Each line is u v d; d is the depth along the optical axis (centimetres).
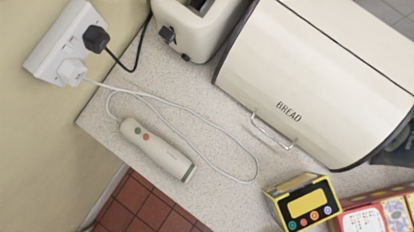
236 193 69.6
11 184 63.3
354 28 54.8
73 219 125.3
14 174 61.9
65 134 72.0
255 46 57.5
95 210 145.7
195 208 69.2
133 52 73.4
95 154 101.1
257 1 55.6
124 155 70.6
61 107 62.9
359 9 55.2
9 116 49.7
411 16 58.1
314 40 55.1
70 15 46.0
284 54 56.3
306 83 56.6
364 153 58.1
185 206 69.3
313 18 55.1
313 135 61.9
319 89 56.3
